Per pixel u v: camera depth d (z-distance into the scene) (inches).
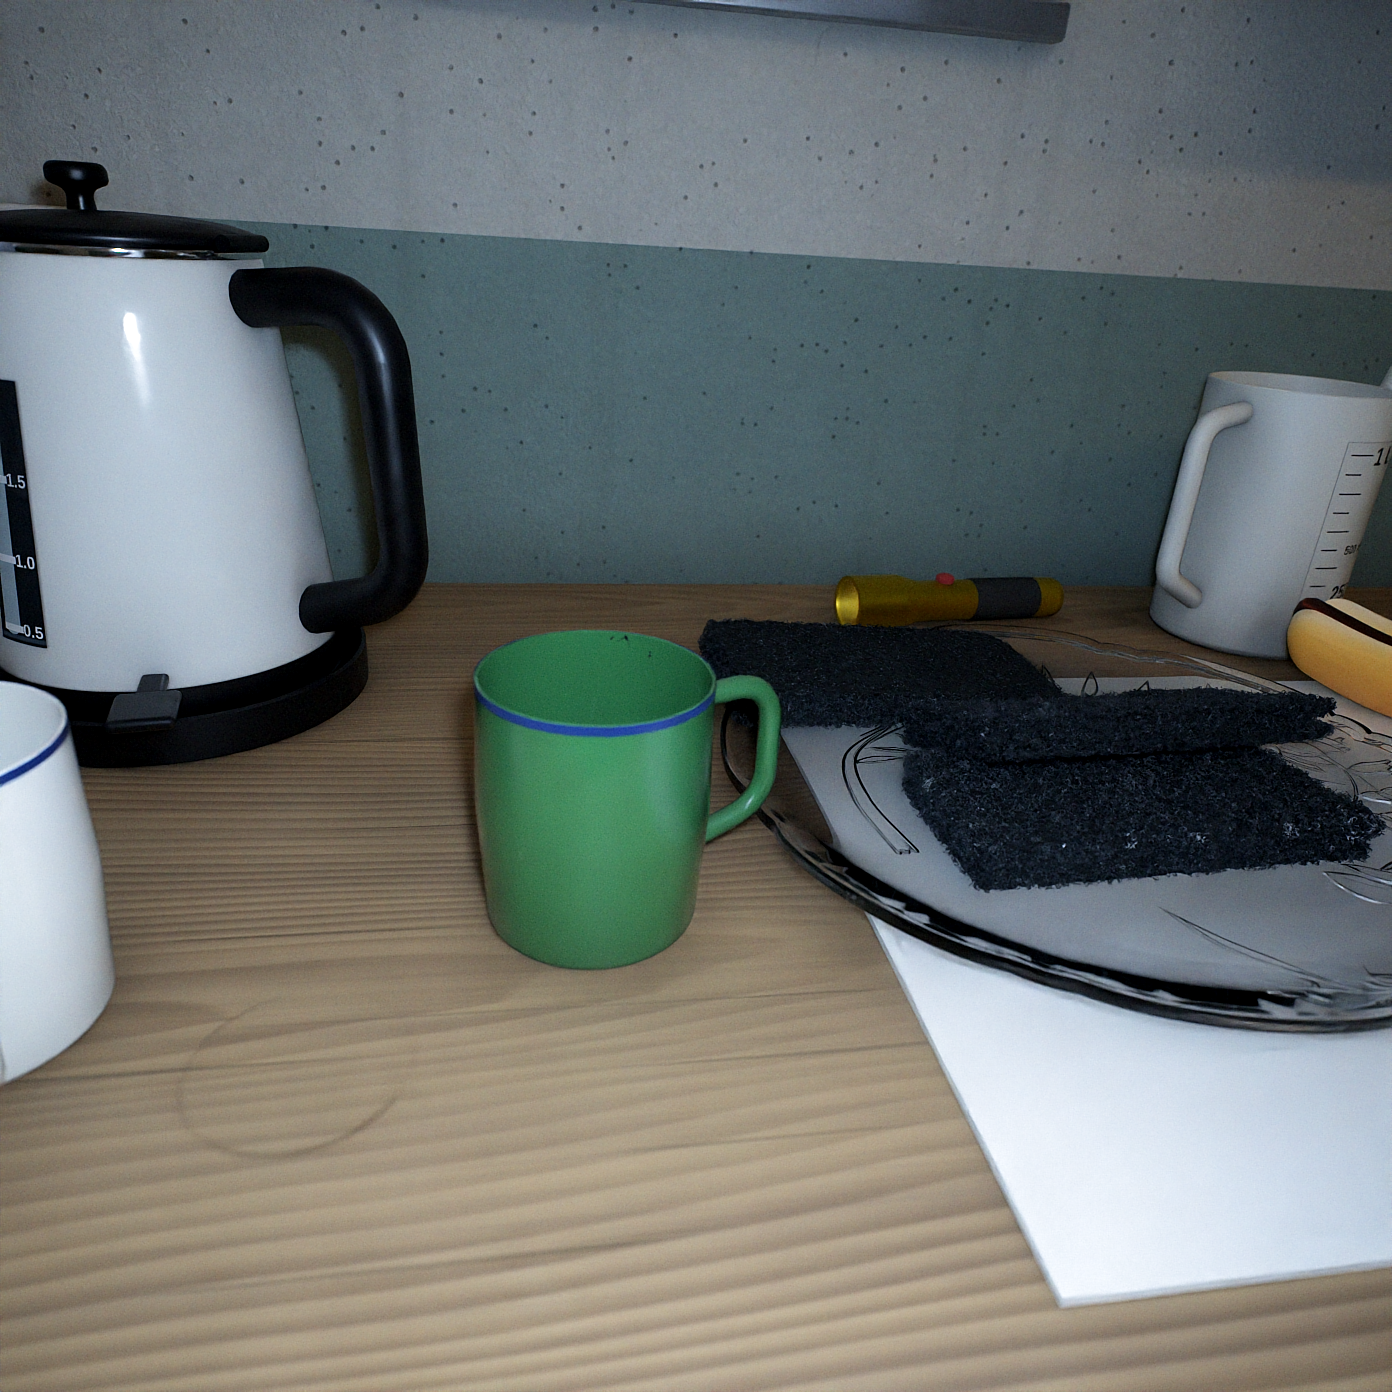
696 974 13.80
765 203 25.94
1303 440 23.80
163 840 15.92
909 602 25.80
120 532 16.83
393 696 21.09
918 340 27.99
